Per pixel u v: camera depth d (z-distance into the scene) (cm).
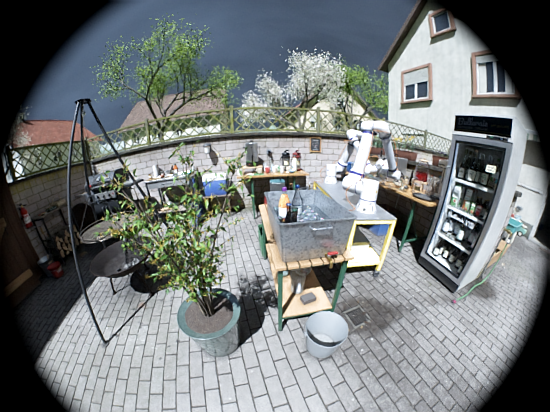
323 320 108.3
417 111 477.4
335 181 248.6
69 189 76.4
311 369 89.4
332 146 328.0
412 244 213.8
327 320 107.5
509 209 89.6
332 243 89.3
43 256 141.8
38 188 135.0
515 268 121.4
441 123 395.5
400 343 94.7
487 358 55.9
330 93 484.5
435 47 285.6
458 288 119.1
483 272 125.2
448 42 233.1
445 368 66.1
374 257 159.8
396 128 610.0
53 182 164.7
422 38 309.4
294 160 287.5
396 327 107.7
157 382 73.8
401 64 456.7
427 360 76.5
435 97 380.8
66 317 95.4
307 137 313.9
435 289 133.6
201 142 288.2
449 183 124.2
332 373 85.2
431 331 95.7
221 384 80.1
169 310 130.3
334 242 89.2
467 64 218.6
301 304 117.9
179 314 91.1
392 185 205.6
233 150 304.9
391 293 140.5
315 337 110.8
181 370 85.0
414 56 382.6
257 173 288.9
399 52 436.0
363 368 84.6
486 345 64.8
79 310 107.9
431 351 81.3
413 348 88.1
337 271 177.0
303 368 90.5
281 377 85.7
